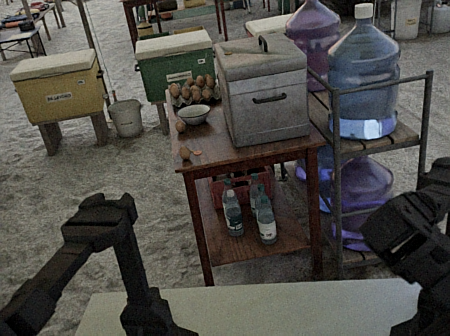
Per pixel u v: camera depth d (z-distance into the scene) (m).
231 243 2.080
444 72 4.056
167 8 7.411
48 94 3.451
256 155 1.702
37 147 3.882
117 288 2.224
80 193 3.090
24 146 3.940
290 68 1.636
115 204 0.784
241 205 2.336
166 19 7.973
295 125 1.743
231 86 1.643
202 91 2.340
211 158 1.720
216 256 2.017
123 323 0.955
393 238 0.472
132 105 3.898
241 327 1.078
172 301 1.182
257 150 1.724
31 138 4.078
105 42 7.140
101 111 3.863
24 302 0.545
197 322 1.110
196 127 1.996
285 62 1.624
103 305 1.206
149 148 3.559
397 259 0.501
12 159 3.736
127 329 0.952
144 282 0.898
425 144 1.770
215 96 2.261
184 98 2.251
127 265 0.875
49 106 3.495
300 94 1.686
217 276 2.194
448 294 0.452
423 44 4.815
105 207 0.785
